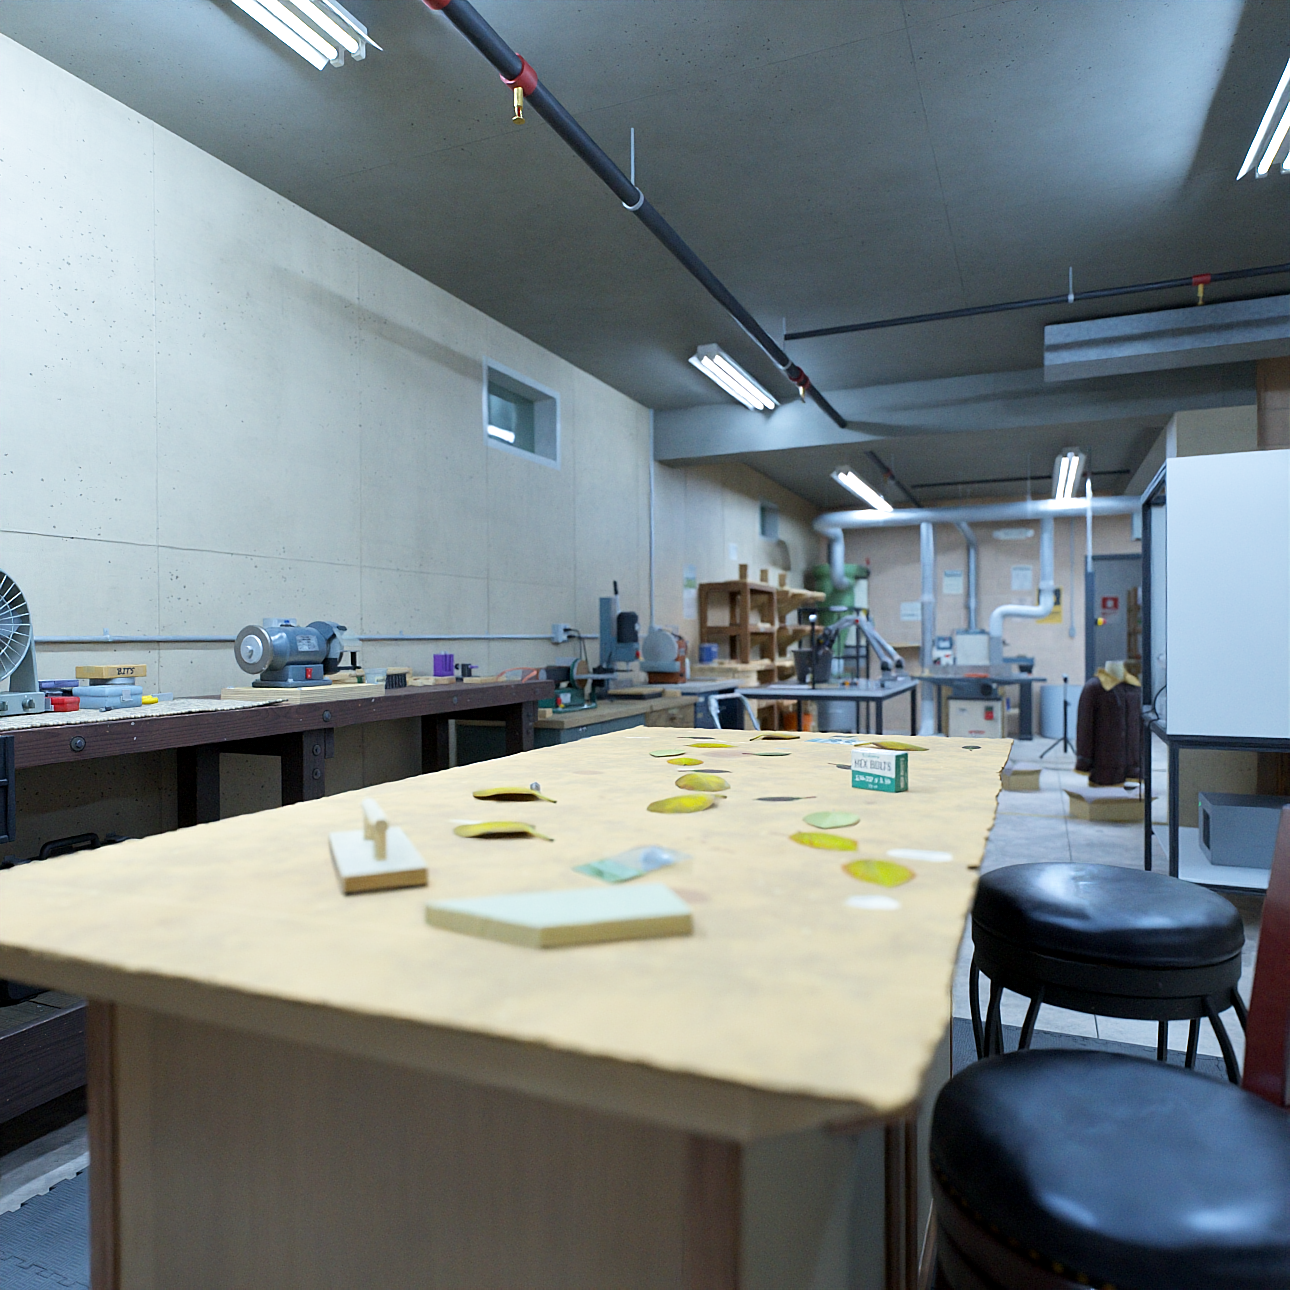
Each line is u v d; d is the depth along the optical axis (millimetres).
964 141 3004
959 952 803
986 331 4889
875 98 2760
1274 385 5171
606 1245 629
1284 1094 1049
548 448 5282
